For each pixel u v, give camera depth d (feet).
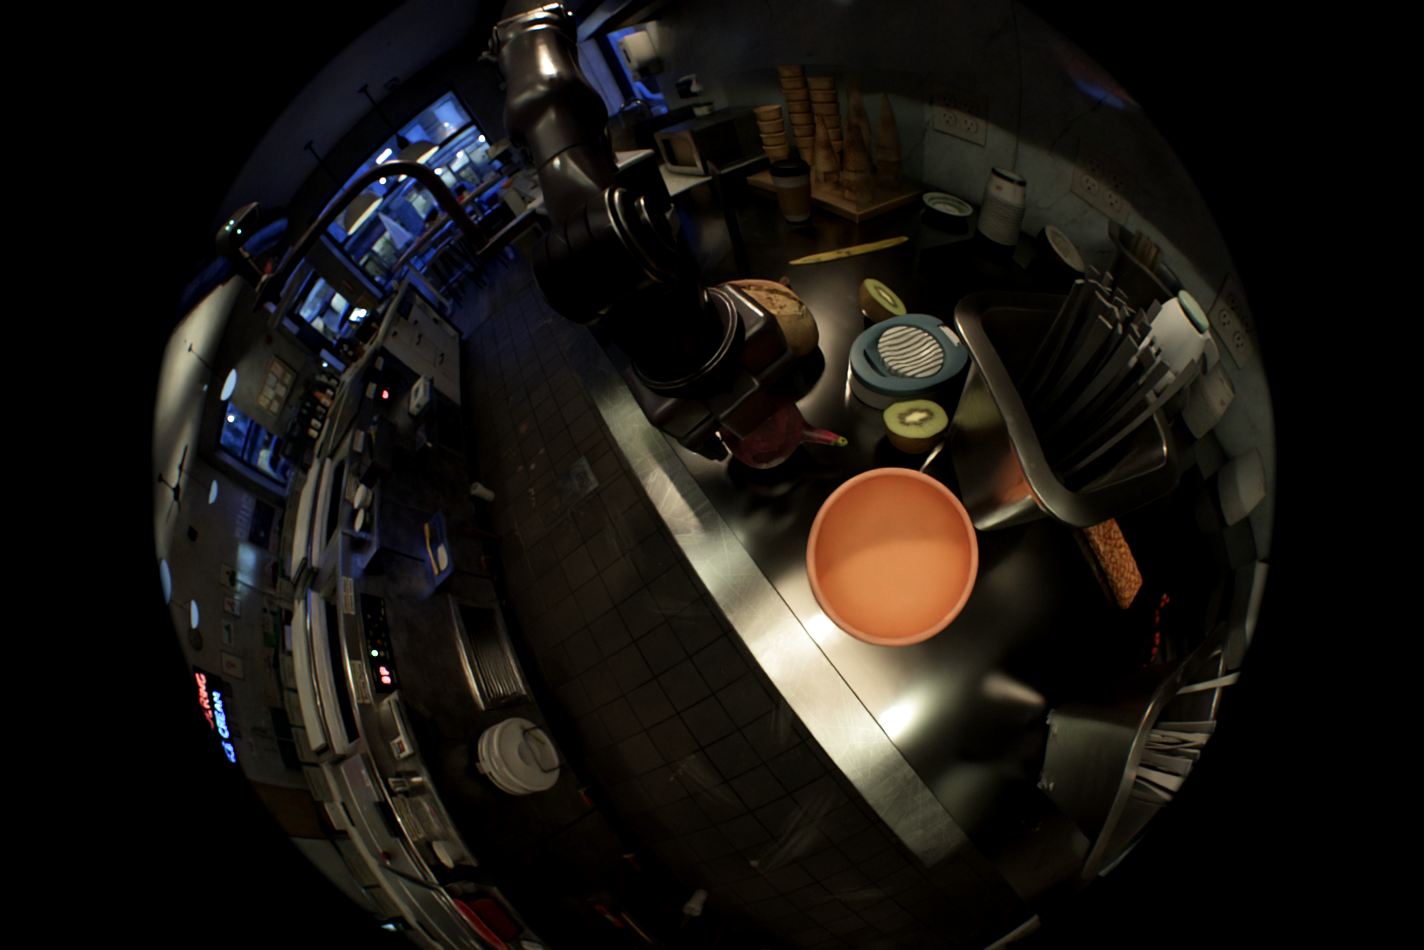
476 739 2.222
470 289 11.097
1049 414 0.481
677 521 1.256
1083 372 0.342
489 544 5.084
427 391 4.631
